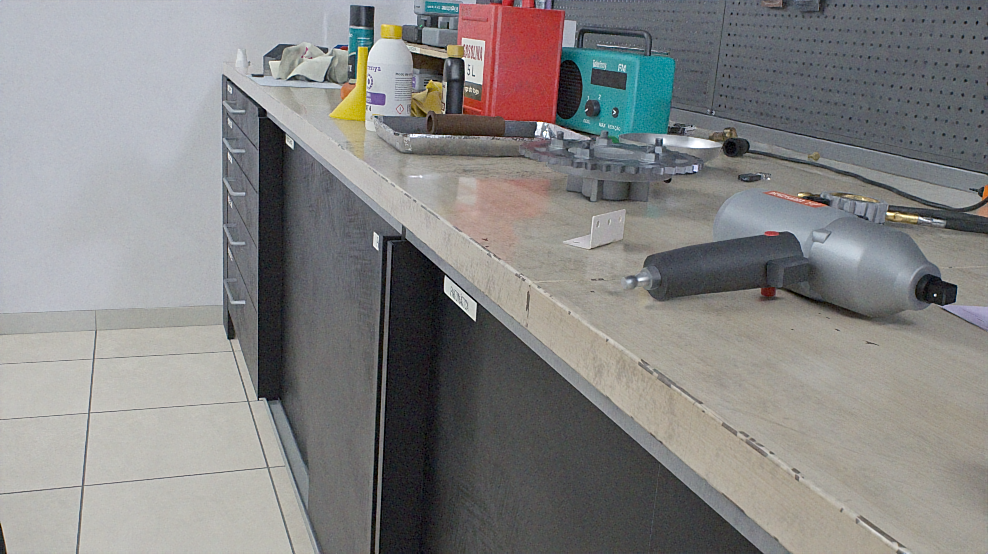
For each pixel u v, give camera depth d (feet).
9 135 9.362
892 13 4.854
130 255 10.076
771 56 5.776
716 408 1.670
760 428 1.599
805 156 5.381
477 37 5.676
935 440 1.601
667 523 1.926
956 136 4.501
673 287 2.249
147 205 9.997
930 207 3.954
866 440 1.581
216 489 7.049
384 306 3.760
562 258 2.654
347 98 5.633
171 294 10.338
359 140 4.723
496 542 3.142
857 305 2.221
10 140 9.377
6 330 9.829
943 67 4.561
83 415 8.110
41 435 7.696
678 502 1.884
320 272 5.428
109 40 9.442
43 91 9.361
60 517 6.528
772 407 1.693
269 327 7.612
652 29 7.072
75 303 10.014
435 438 3.754
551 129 5.170
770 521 1.505
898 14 4.816
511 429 2.985
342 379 4.935
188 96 9.844
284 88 7.282
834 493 1.387
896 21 4.830
